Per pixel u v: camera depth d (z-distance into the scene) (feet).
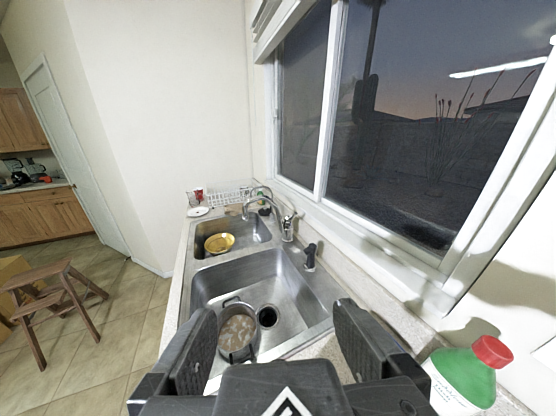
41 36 3.011
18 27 3.280
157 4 2.889
